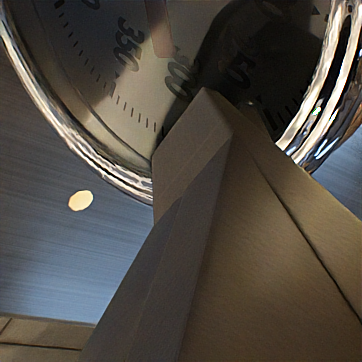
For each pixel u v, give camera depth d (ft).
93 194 0.579
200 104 0.222
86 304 0.660
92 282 0.645
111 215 0.604
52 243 0.591
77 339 5.743
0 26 0.376
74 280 0.632
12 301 0.610
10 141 0.509
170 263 0.166
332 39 0.238
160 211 0.232
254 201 0.172
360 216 0.793
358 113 0.256
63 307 0.647
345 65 0.238
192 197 0.197
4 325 5.229
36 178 0.541
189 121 0.226
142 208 0.617
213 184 0.180
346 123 0.249
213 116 0.214
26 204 0.552
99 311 0.675
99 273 0.642
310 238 0.169
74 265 0.620
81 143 0.358
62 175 0.551
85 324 0.679
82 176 0.562
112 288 0.663
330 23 0.237
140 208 0.616
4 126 0.499
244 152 0.194
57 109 0.364
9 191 0.536
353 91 0.241
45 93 0.367
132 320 0.189
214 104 0.215
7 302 0.608
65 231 0.590
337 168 0.718
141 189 0.335
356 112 0.248
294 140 0.263
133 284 0.203
